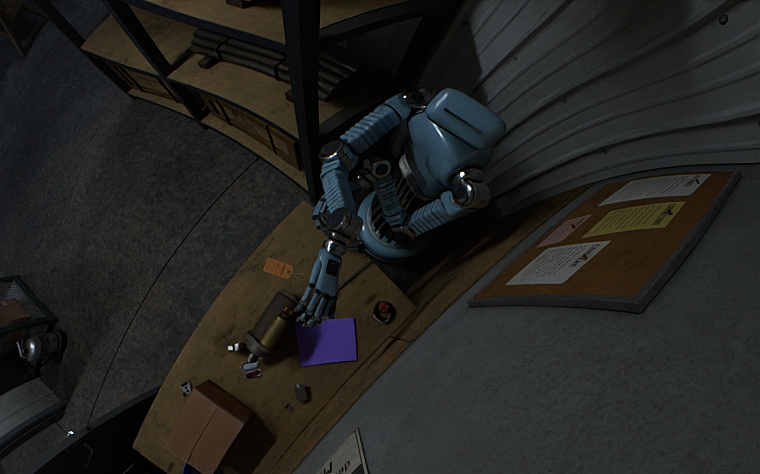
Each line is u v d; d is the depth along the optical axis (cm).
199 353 101.6
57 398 151.7
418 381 62.5
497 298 54.4
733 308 14.9
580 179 68.2
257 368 109.8
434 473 38.5
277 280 95.5
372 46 39.8
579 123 42.7
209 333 99.0
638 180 39.4
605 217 41.3
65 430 166.6
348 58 47.3
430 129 50.2
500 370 41.1
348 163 59.2
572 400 27.5
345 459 65.6
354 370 118.0
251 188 128.5
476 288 75.1
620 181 46.4
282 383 114.8
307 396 117.5
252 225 141.7
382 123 50.9
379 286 103.7
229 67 35.5
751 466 11.1
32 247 78.4
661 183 30.8
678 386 18.4
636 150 36.9
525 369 36.7
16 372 114.3
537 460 27.0
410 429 51.4
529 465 27.4
